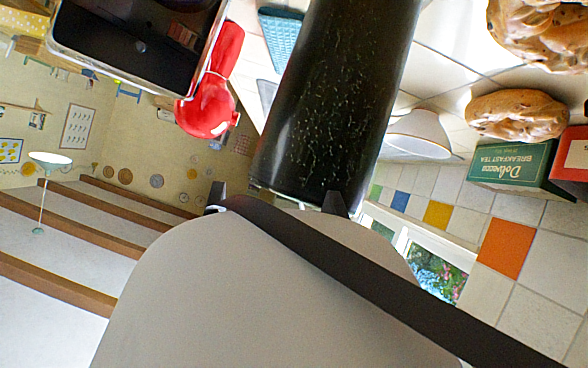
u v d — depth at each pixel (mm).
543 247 314
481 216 446
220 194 72
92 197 2988
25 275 1362
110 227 2641
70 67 1580
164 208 3833
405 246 920
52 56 1419
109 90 3747
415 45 192
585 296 245
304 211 52
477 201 468
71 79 2913
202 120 251
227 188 4302
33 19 1217
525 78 171
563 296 268
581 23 94
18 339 1039
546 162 241
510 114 193
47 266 1632
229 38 255
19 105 2314
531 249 331
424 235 774
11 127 2298
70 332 1221
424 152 369
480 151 358
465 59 182
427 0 141
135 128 4079
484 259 409
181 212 3860
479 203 461
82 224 2242
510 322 323
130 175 4137
